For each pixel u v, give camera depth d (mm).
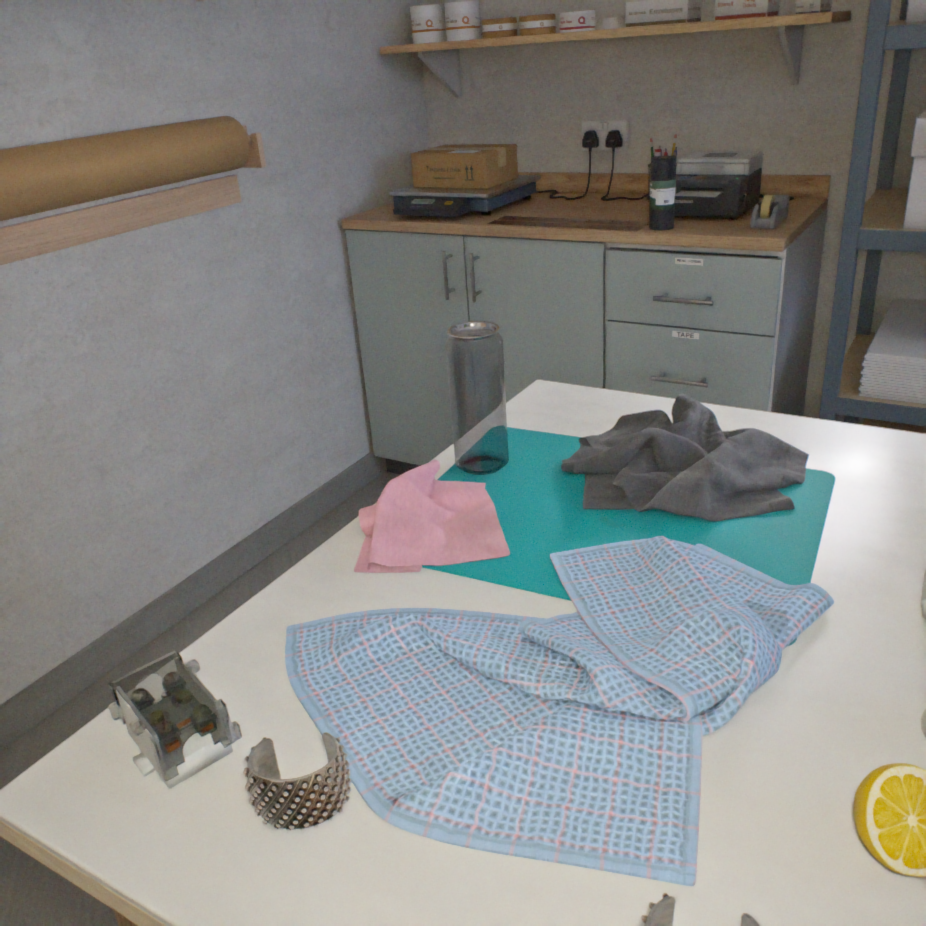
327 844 567
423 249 2521
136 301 2061
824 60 2269
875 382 2036
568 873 535
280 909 526
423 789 580
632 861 536
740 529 873
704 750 617
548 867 540
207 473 2355
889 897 505
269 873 550
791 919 497
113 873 558
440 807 570
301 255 2525
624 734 617
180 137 1913
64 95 1816
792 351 2319
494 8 2662
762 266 2046
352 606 805
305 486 2726
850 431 1062
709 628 677
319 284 2616
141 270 2058
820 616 743
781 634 705
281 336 2512
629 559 834
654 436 954
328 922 516
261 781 564
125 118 1950
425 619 729
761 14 2134
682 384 2277
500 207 2599
